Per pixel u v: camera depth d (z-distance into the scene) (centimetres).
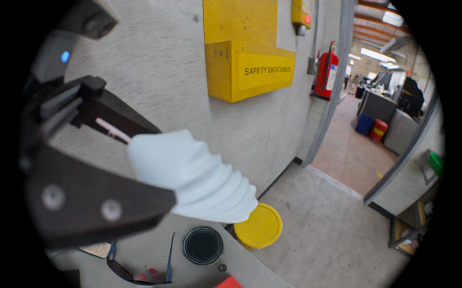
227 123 43.1
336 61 67.3
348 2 43.5
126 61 16.5
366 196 102.6
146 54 18.3
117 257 17.9
